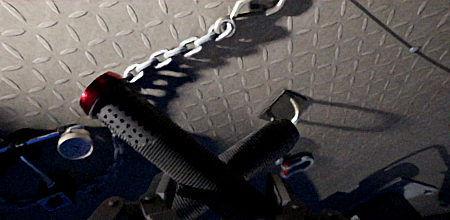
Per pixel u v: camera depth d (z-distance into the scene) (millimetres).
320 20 406
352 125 647
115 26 354
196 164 156
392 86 561
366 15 413
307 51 447
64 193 533
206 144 595
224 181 158
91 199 686
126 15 346
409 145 792
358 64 492
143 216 128
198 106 498
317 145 688
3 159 467
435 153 859
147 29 366
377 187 1022
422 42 480
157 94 457
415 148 814
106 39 366
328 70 490
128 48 382
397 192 1070
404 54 495
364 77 523
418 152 839
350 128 656
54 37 349
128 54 389
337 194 992
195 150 160
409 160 876
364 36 444
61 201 538
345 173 858
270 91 503
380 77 532
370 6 402
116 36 365
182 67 424
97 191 655
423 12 431
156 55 387
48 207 540
